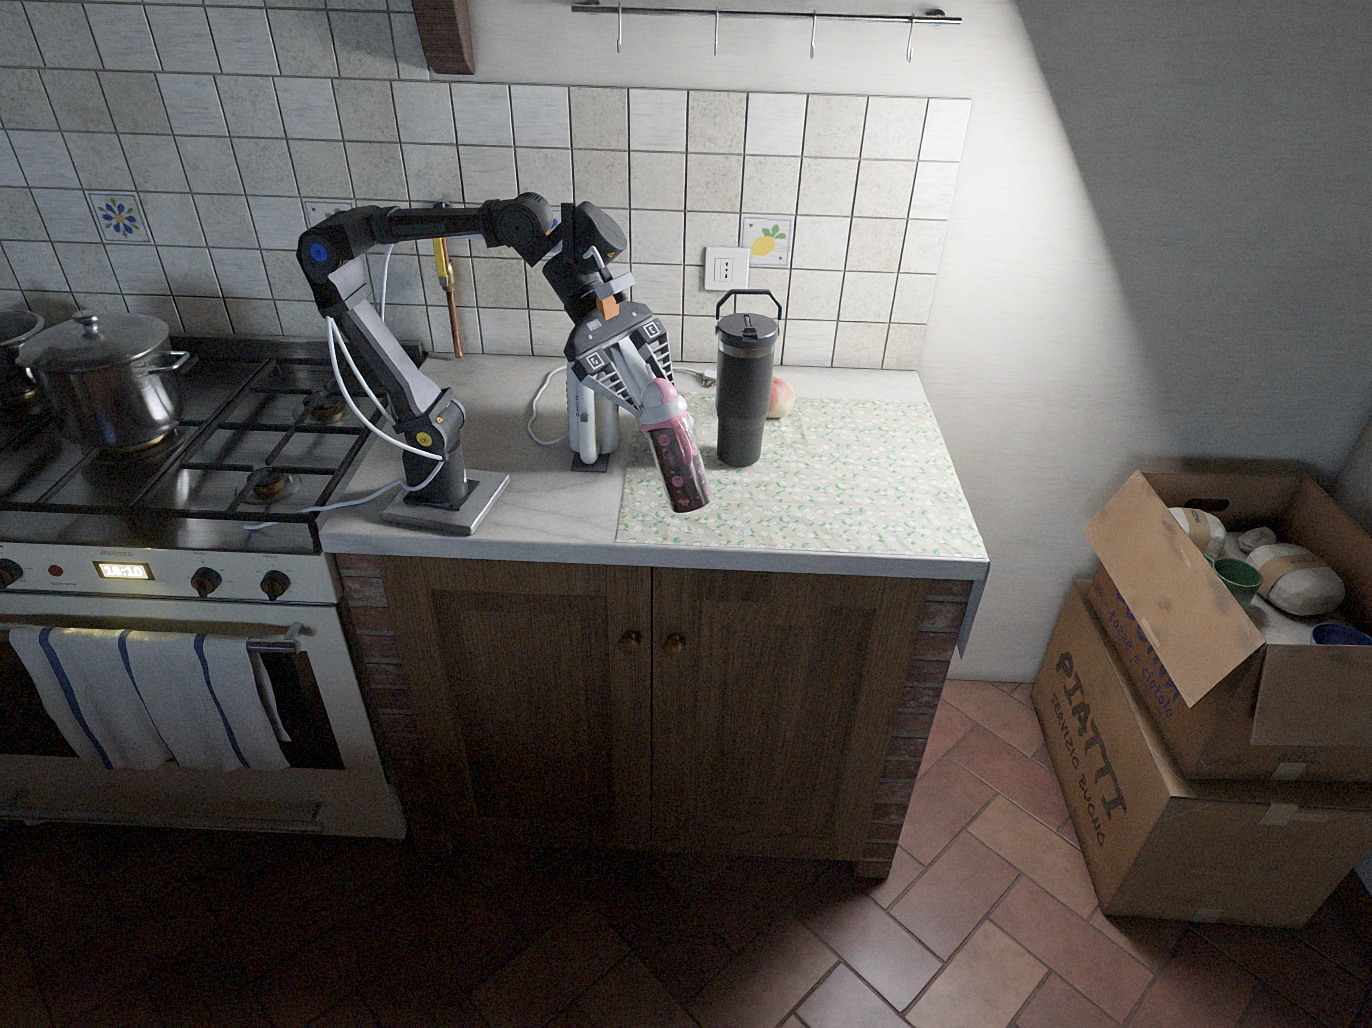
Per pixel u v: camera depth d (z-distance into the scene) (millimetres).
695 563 1321
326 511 1427
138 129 1563
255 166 1594
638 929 1760
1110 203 1585
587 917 1777
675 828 1752
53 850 1869
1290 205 1575
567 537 1319
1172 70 1454
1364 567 1633
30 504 1353
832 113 1504
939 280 1682
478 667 1499
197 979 1661
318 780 1686
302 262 1142
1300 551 1679
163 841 1891
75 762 1682
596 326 1099
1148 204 1583
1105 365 1774
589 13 1405
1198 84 1465
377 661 1527
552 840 1793
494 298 1728
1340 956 1750
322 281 1151
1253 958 1742
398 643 1470
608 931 1755
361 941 1727
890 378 1759
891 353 1765
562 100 1508
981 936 1765
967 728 2194
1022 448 1897
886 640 1422
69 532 1367
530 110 1520
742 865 1878
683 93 1494
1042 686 2201
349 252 1120
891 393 1708
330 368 1805
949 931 1772
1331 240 1609
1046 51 1445
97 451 1486
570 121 1531
